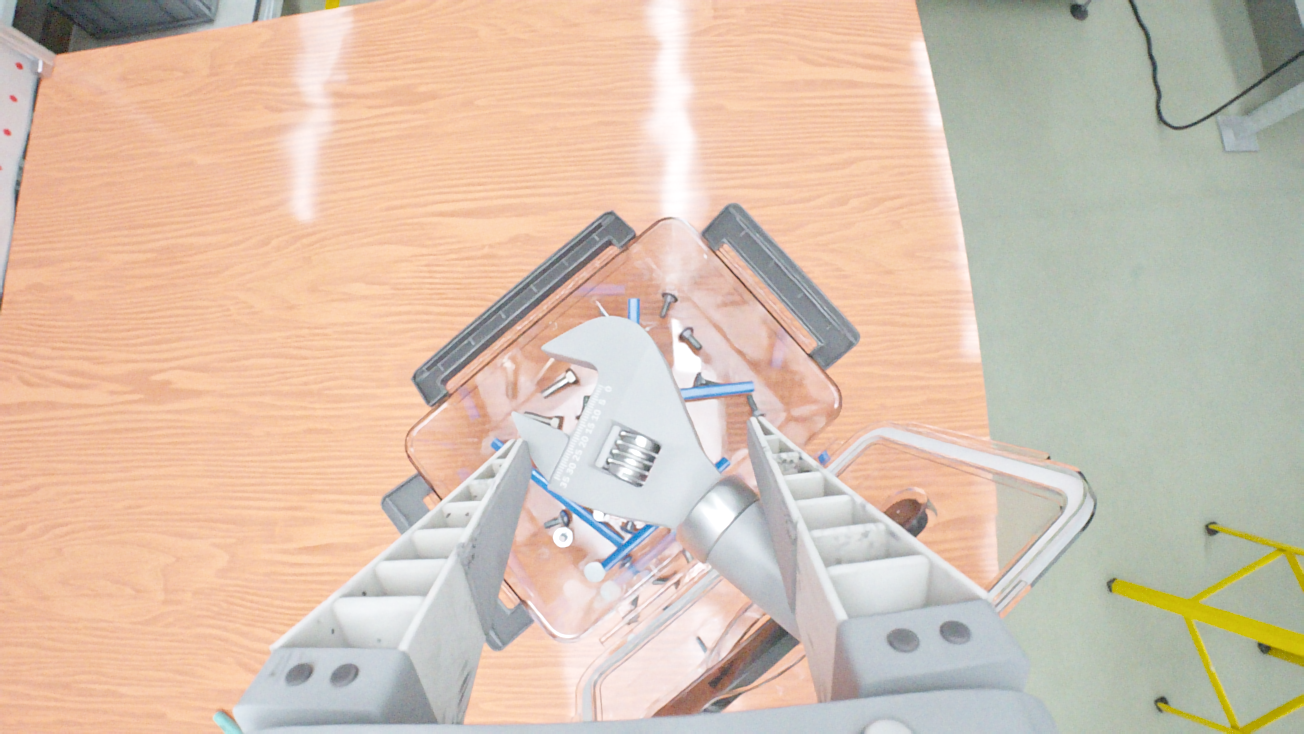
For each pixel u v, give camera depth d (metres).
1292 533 1.354
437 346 0.664
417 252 0.682
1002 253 1.494
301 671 0.083
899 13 0.713
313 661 0.086
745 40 0.711
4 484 0.657
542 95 0.707
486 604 0.125
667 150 0.691
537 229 0.681
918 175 0.678
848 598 0.100
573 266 0.506
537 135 0.699
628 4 0.724
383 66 0.723
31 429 0.667
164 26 1.425
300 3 1.688
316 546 0.635
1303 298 1.448
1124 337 1.450
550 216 0.683
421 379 0.511
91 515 0.647
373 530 0.636
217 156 0.714
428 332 0.667
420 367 0.512
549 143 0.697
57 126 0.734
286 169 0.706
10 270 0.702
